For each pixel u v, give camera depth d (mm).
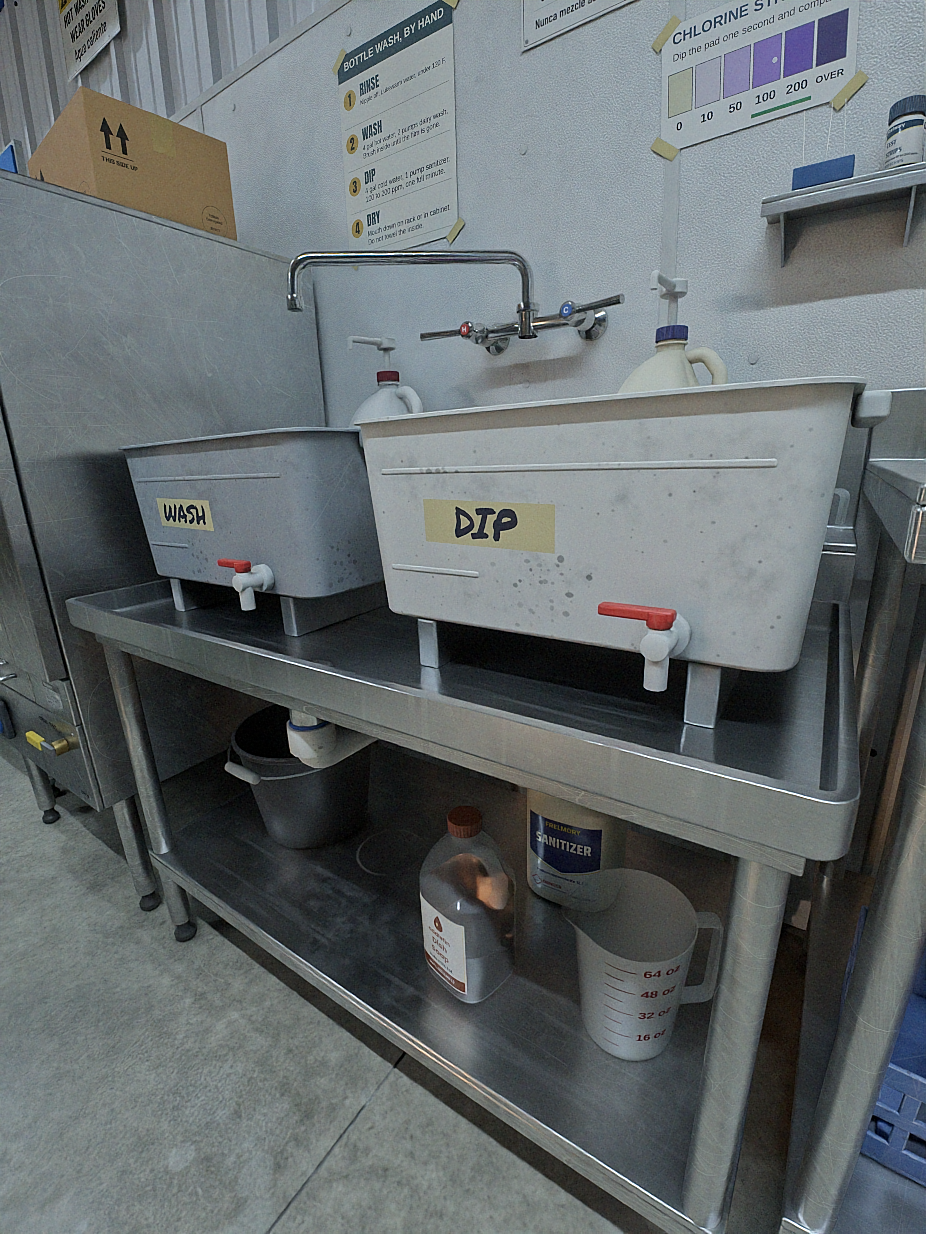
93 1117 771
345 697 521
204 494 784
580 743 386
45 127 1823
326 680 531
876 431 764
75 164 982
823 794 309
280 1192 685
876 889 386
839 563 695
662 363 749
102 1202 672
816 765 406
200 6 1279
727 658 441
